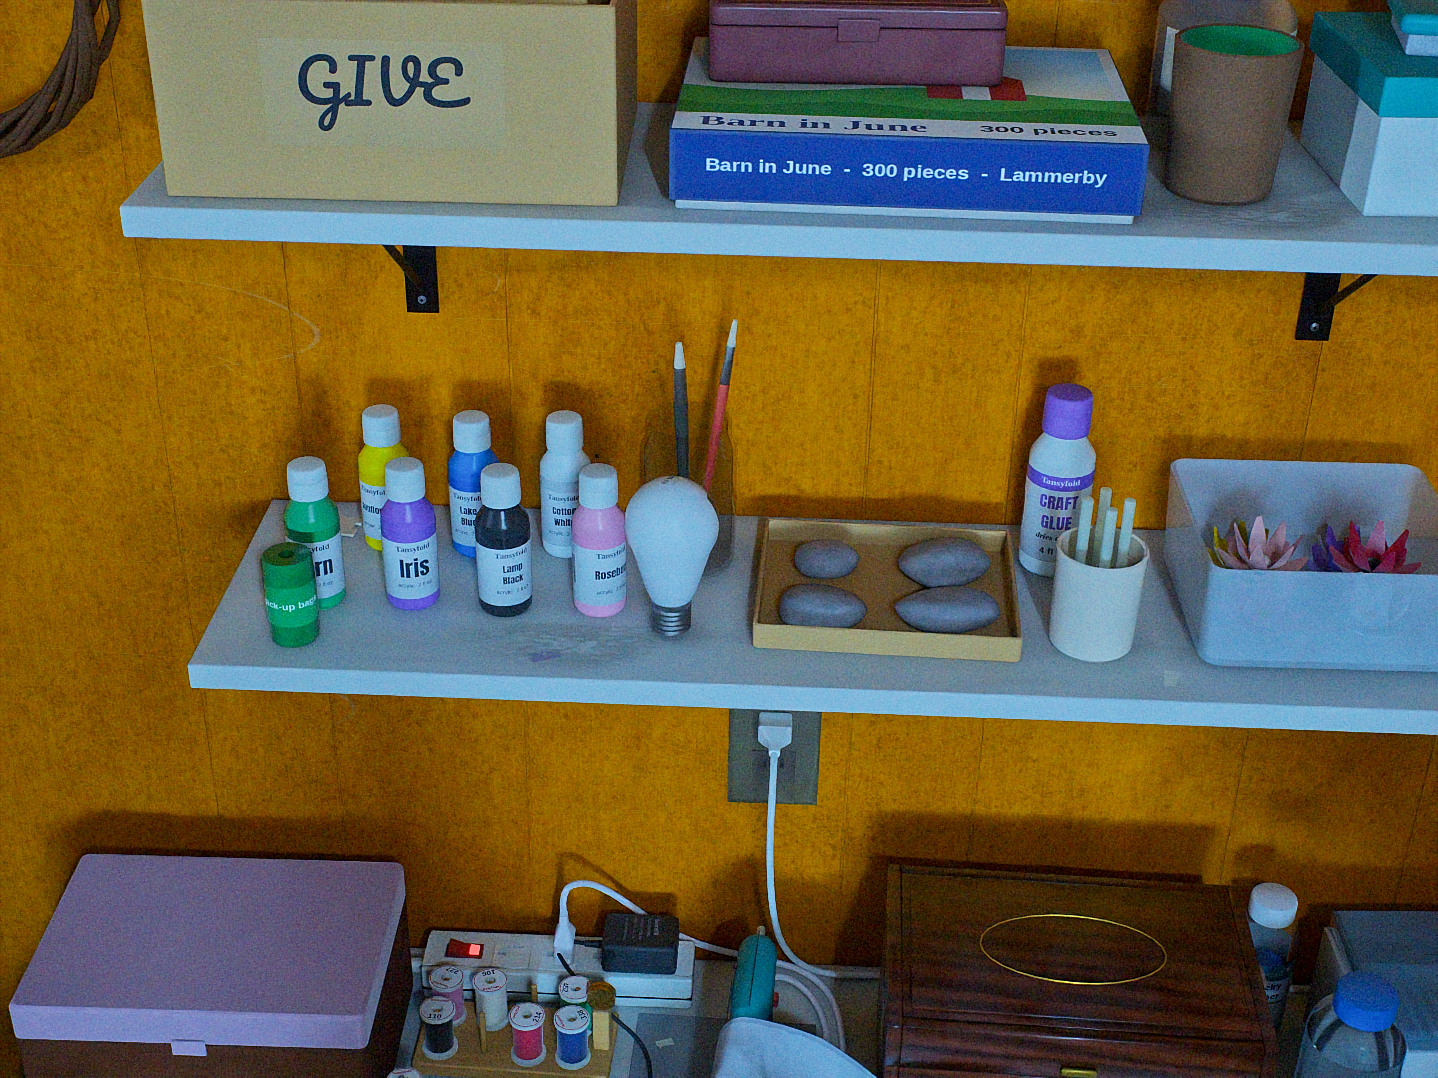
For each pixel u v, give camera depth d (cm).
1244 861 150.5
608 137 103.0
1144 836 149.7
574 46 100.5
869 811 149.7
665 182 108.5
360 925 140.3
